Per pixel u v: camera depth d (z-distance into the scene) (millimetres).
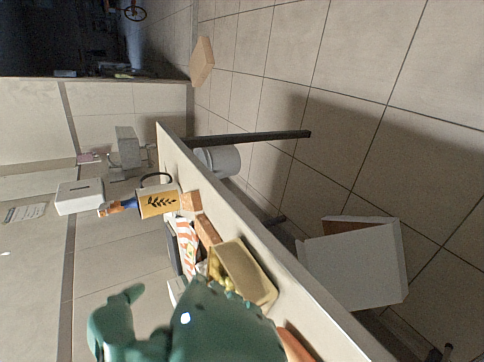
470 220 603
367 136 842
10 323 703
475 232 596
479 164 564
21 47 6261
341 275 783
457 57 556
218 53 1708
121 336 96
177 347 88
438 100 618
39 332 699
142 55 4485
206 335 94
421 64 635
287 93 1167
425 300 749
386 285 762
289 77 1130
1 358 611
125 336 96
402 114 716
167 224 847
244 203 1628
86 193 1294
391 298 762
